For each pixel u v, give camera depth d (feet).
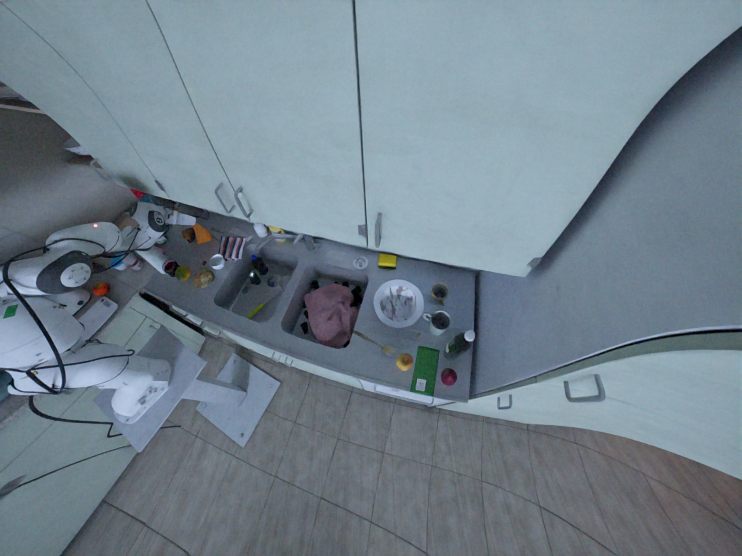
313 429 4.530
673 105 0.911
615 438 4.132
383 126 1.441
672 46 0.786
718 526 3.695
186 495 3.813
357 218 2.104
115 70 1.624
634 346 0.913
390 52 1.141
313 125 1.562
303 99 1.446
